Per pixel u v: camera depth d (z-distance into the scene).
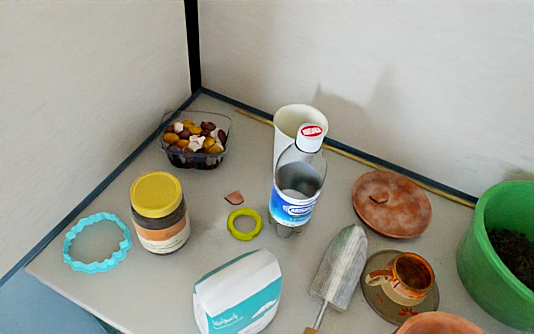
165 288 0.525
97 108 0.538
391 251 0.591
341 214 0.638
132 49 0.556
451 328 0.419
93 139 0.557
